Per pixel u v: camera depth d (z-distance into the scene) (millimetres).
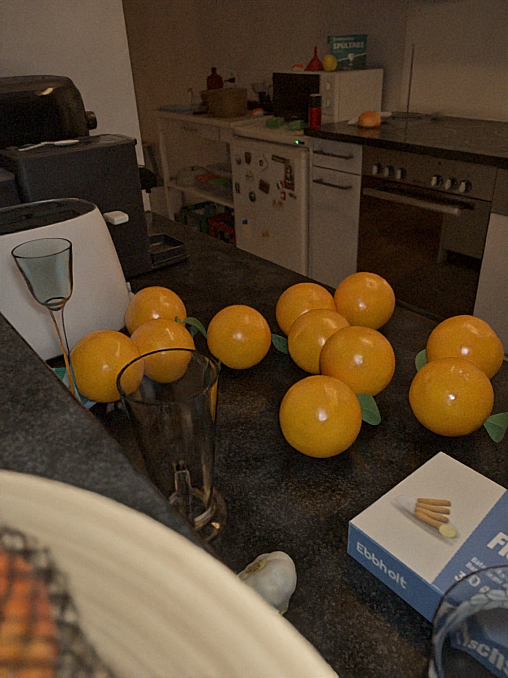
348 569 430
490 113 2221
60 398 301
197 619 116
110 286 744
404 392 630
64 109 898
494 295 1843
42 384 314
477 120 2232
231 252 1045
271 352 720
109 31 1106
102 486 241
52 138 899
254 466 535
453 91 2313
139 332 633
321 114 2396
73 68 1090
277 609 387
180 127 3007
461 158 1748
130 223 910
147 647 121
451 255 2120
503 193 1695
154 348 619
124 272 937
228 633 111
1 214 731
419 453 541
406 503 439
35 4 1010
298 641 104
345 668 364
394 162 1980
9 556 117
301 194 2394
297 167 2353
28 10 1007
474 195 1778
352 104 2475
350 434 507
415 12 2327
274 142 2501
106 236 735
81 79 1107
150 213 1292
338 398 505
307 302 686
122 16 1111
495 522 418
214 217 3278
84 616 130
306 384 518
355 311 693
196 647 114
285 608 395
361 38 2438
